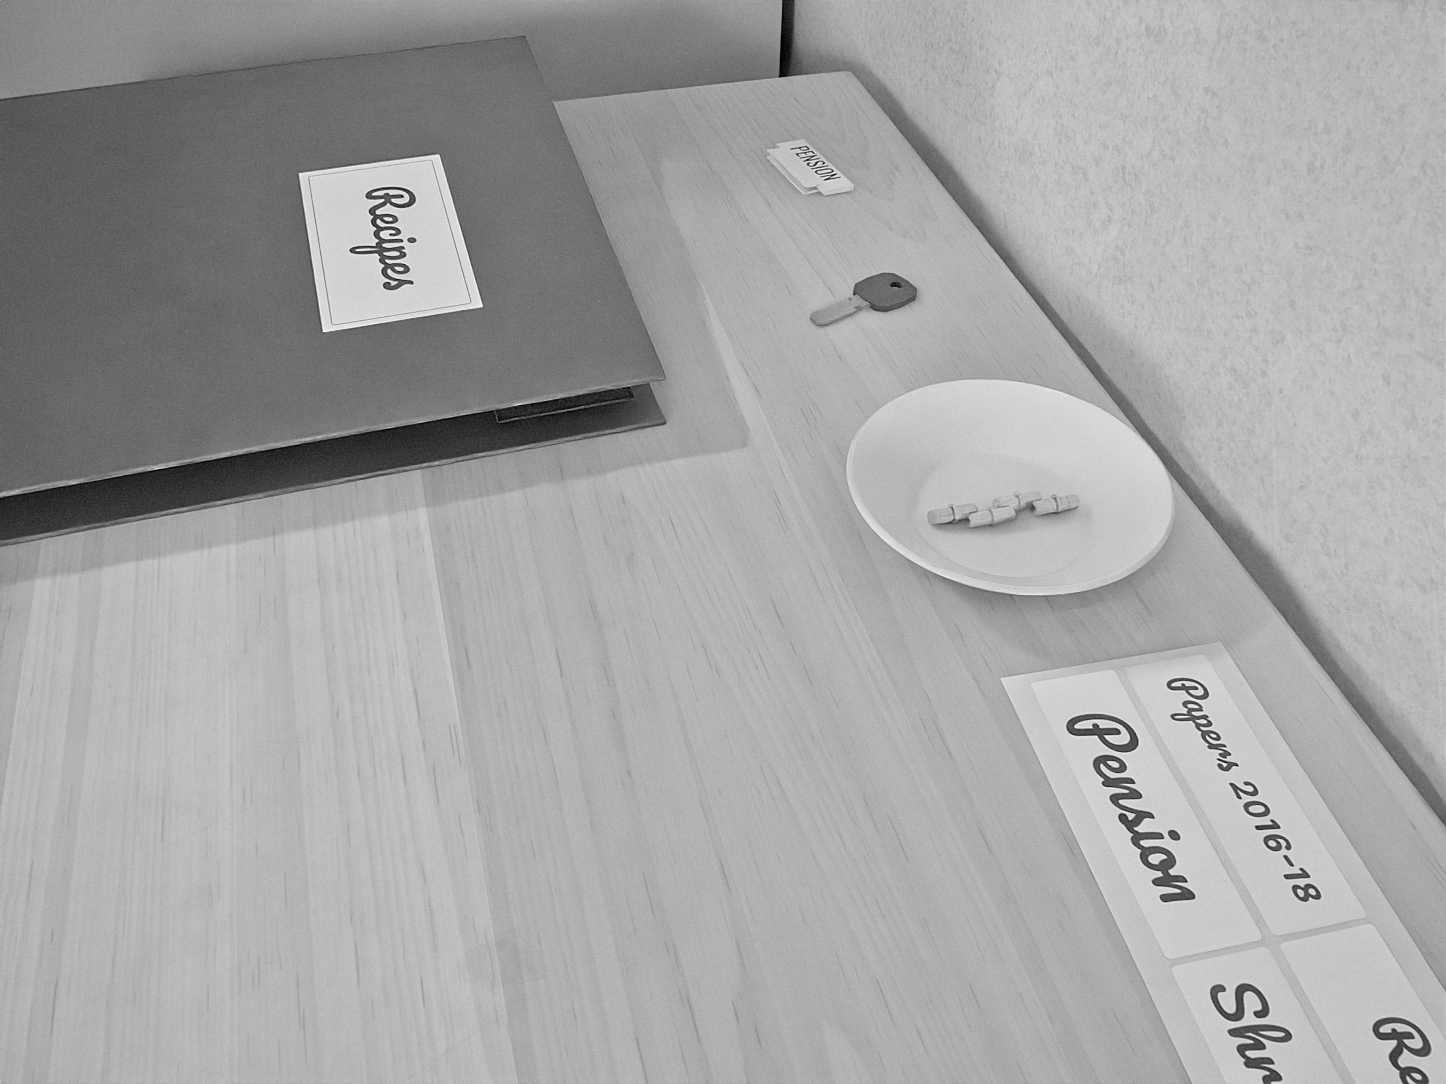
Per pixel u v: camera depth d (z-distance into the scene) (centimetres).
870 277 56.2
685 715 39.0
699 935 33.8
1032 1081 31.0
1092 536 43.7
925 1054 31.5
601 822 36.3
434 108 59.1
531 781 37.2
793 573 43.4
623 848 35.7
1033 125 56.8
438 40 78.2
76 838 35.6
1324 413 41.4
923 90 67.6
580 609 42.1
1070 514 44.5
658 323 53.9
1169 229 48.0
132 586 42.7
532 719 38.9
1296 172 40.6
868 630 41.6
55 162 55.3
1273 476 44.5
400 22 76.9
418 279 50.6
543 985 32.7
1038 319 54.5
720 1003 32.4
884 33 71.4
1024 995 32.6
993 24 58.7
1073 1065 31.3
